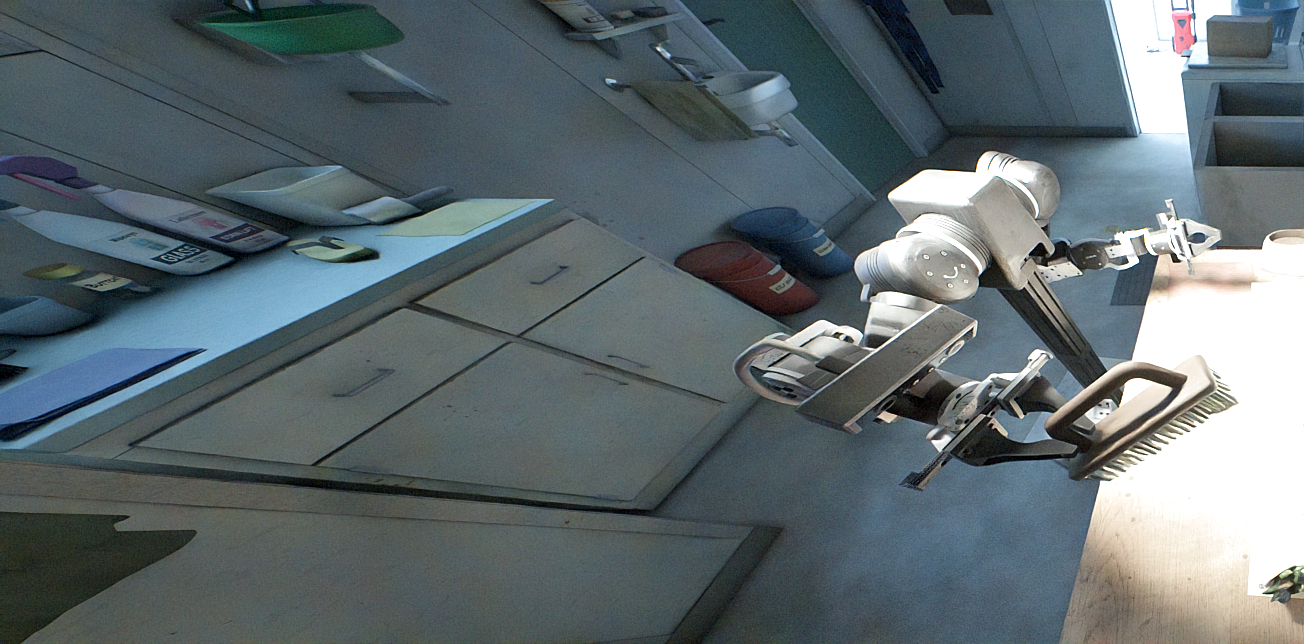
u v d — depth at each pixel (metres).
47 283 0.875
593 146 1.595
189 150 0.989
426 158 1.273
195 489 0.619
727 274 1.803
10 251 0.848
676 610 1.153
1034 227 0.617
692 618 1.181
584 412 1.251
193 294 0.921
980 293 2.193
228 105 1.023
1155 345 0.836
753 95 1.796
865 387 0.232
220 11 1.010
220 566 0.637
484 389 1.086
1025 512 1.446
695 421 1.504
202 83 0.999
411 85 1.136
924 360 0.254
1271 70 1.855
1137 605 0.540
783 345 0.225
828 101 2.549
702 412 1.523
